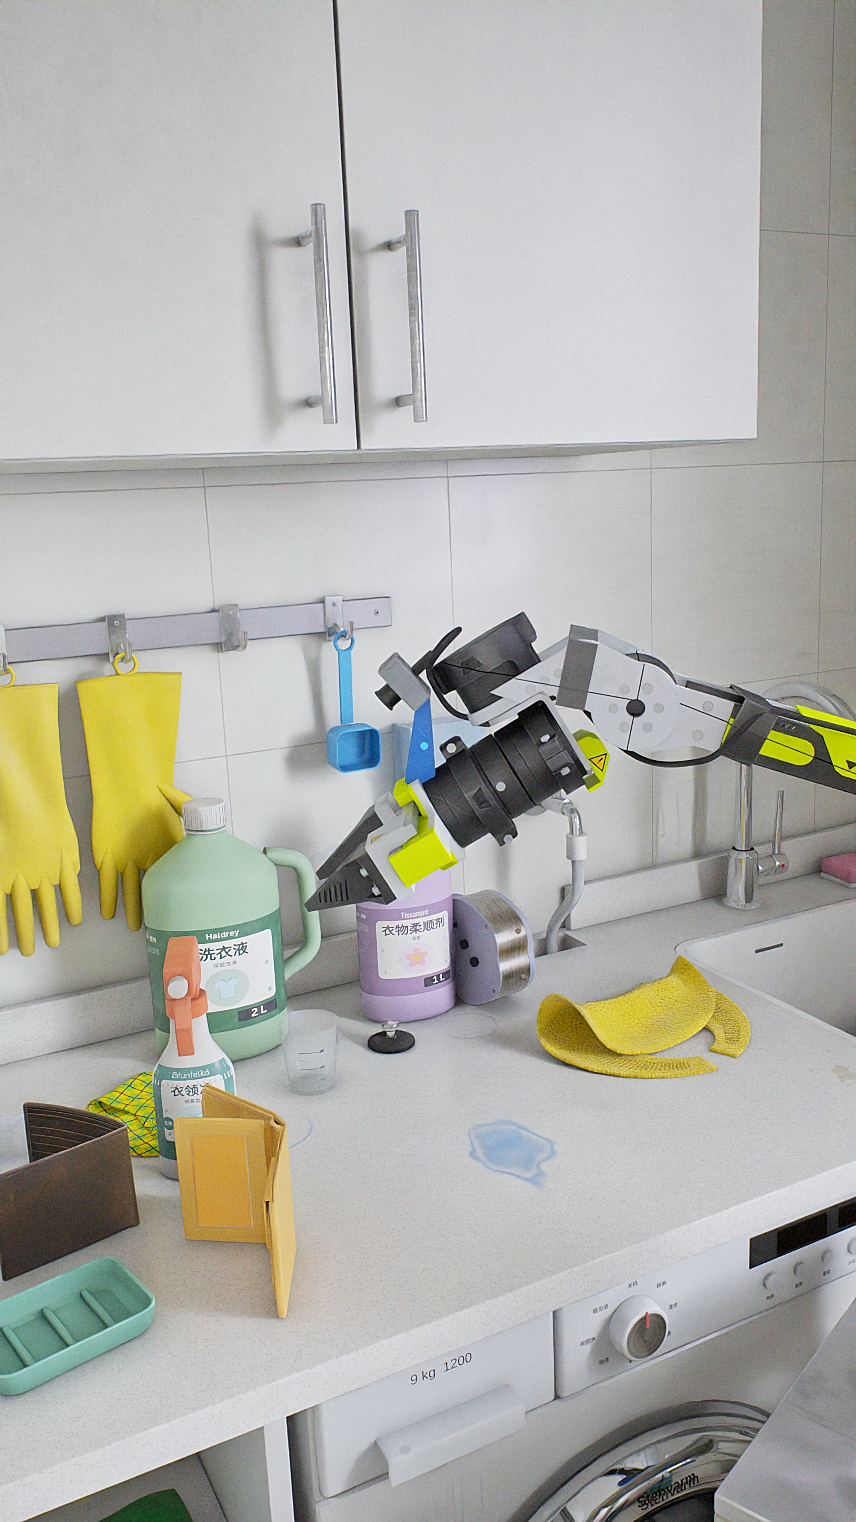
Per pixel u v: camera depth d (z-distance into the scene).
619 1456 1.048
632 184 1.133
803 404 1.681
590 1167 1.065
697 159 1.161
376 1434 0.945
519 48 1.059
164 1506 1.054
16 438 0.928
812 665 1.771
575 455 1.528
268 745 1.407
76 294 0.930
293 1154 1.108
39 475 1.243
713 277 1.192
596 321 1.141
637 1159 1.074
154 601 1.319
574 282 1.123
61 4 0.891
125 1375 0.836
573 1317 1.018
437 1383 0.964
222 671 1.367
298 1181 1.064
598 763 0.788
